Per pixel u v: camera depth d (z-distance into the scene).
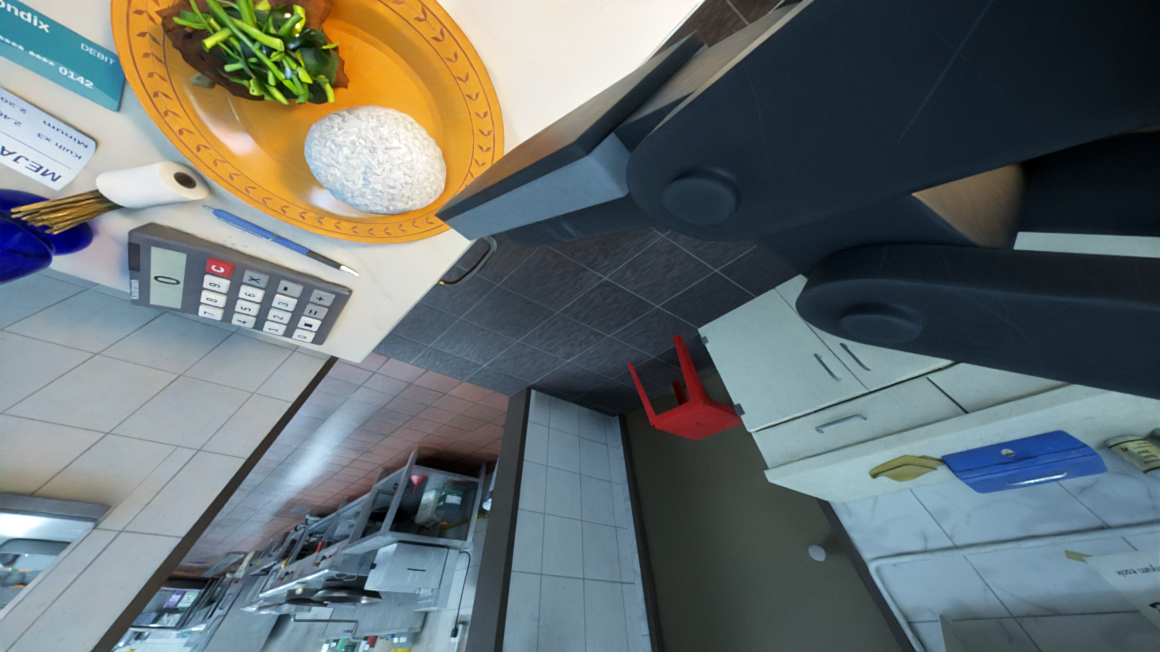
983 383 0.898
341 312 0.455
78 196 0.331
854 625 1.086
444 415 2.362
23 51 0.262
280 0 0.218
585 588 1.481
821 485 1.132
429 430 2.515
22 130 0.302
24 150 0.314
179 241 0.360
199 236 0.380
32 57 0.265
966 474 0.911
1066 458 0.823
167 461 1.047
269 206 0.334
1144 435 0.888
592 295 1.588
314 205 0.338
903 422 0.966
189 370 1.233
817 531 1.282
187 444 1.097
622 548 1.716
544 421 2.009
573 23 0.254
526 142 0.056
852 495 1.205
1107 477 0.913
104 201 0.338
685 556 1.555
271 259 0.402
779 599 1.246
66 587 0.813
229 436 1.169
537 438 1.895
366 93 0.282
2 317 1.062
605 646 1.368
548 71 0.275
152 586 0.872
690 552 1.550
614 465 2.079
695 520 1.616
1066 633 0.830
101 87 0.279
